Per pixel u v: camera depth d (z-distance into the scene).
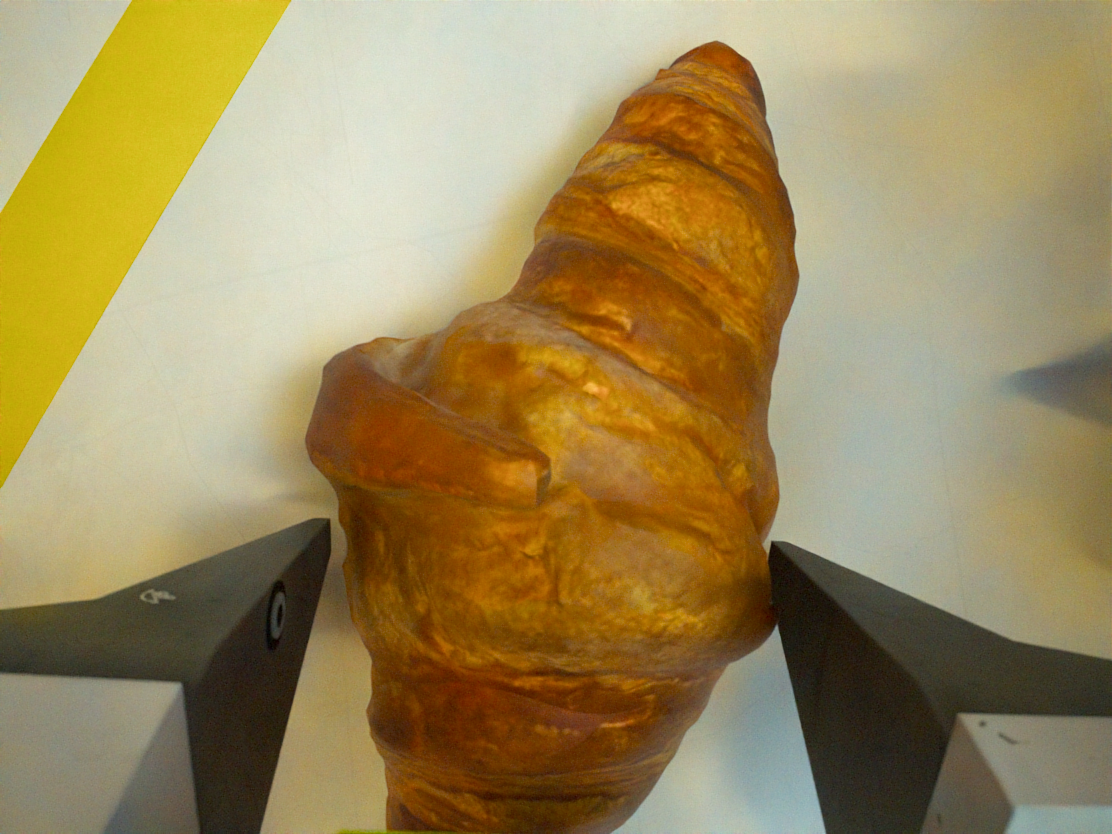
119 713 0.075
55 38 0.169
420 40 0.173
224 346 0.167
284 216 0.169
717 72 0.156
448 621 0.121
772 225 0.141
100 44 0.169
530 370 0.122
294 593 0.119
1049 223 0.179
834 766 0.111
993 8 0.181
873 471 0.173
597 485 0.117
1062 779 0.076
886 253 0.176
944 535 0.173
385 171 0.171
